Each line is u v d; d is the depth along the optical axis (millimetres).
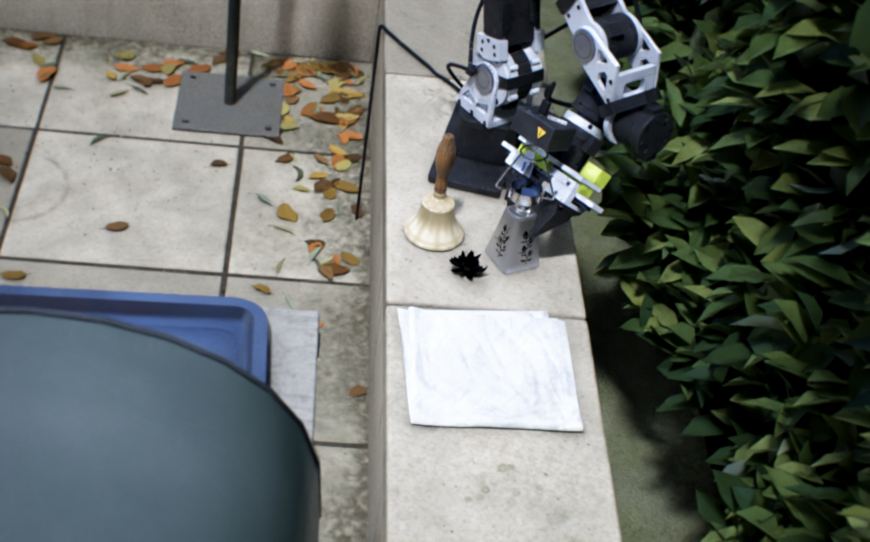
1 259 2700
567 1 1860
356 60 3351
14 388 956
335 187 2984
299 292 2725
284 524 1003
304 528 1038
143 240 2784
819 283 1681
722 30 2216
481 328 1866
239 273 2747
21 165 2917
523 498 1663
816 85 1800
